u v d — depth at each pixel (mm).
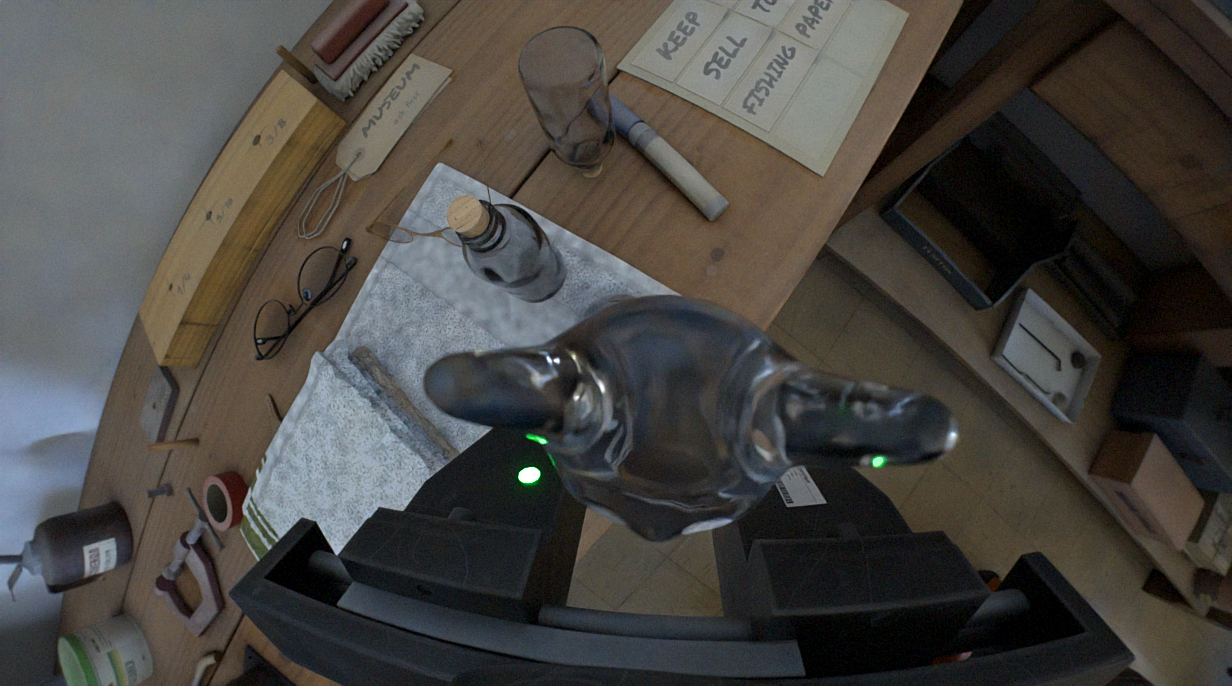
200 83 262
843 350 883
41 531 210
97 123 203
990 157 633
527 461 83
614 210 231
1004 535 737
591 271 225
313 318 263
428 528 57
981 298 611
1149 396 474
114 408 316
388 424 194
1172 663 510
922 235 642
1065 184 509
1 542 234
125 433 307
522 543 54
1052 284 620
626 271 222
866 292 886
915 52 207
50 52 146
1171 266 502
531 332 227
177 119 263
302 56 307
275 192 263
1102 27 146
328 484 189
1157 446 440
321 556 61
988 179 641
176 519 277
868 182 502
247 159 251
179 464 282
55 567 207
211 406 278
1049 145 604
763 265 213
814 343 898
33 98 151
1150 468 439
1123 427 544
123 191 252
